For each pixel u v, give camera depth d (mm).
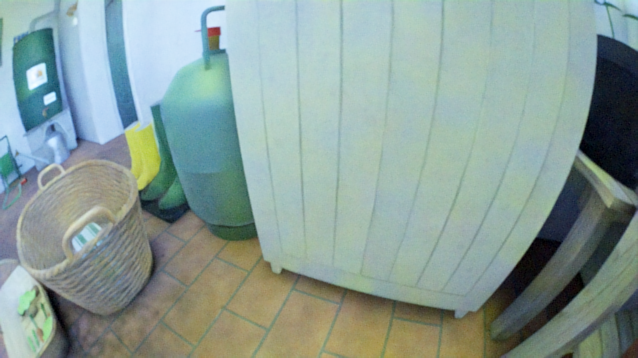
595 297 96
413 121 230
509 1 119
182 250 585
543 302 230
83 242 511
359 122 254
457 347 337
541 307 236
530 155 186
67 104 1569
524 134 180
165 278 498
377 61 212
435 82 199
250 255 583
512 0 116
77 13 814
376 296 474
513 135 187
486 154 211
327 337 397
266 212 394
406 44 191
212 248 599
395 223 306
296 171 324
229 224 562
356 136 265
